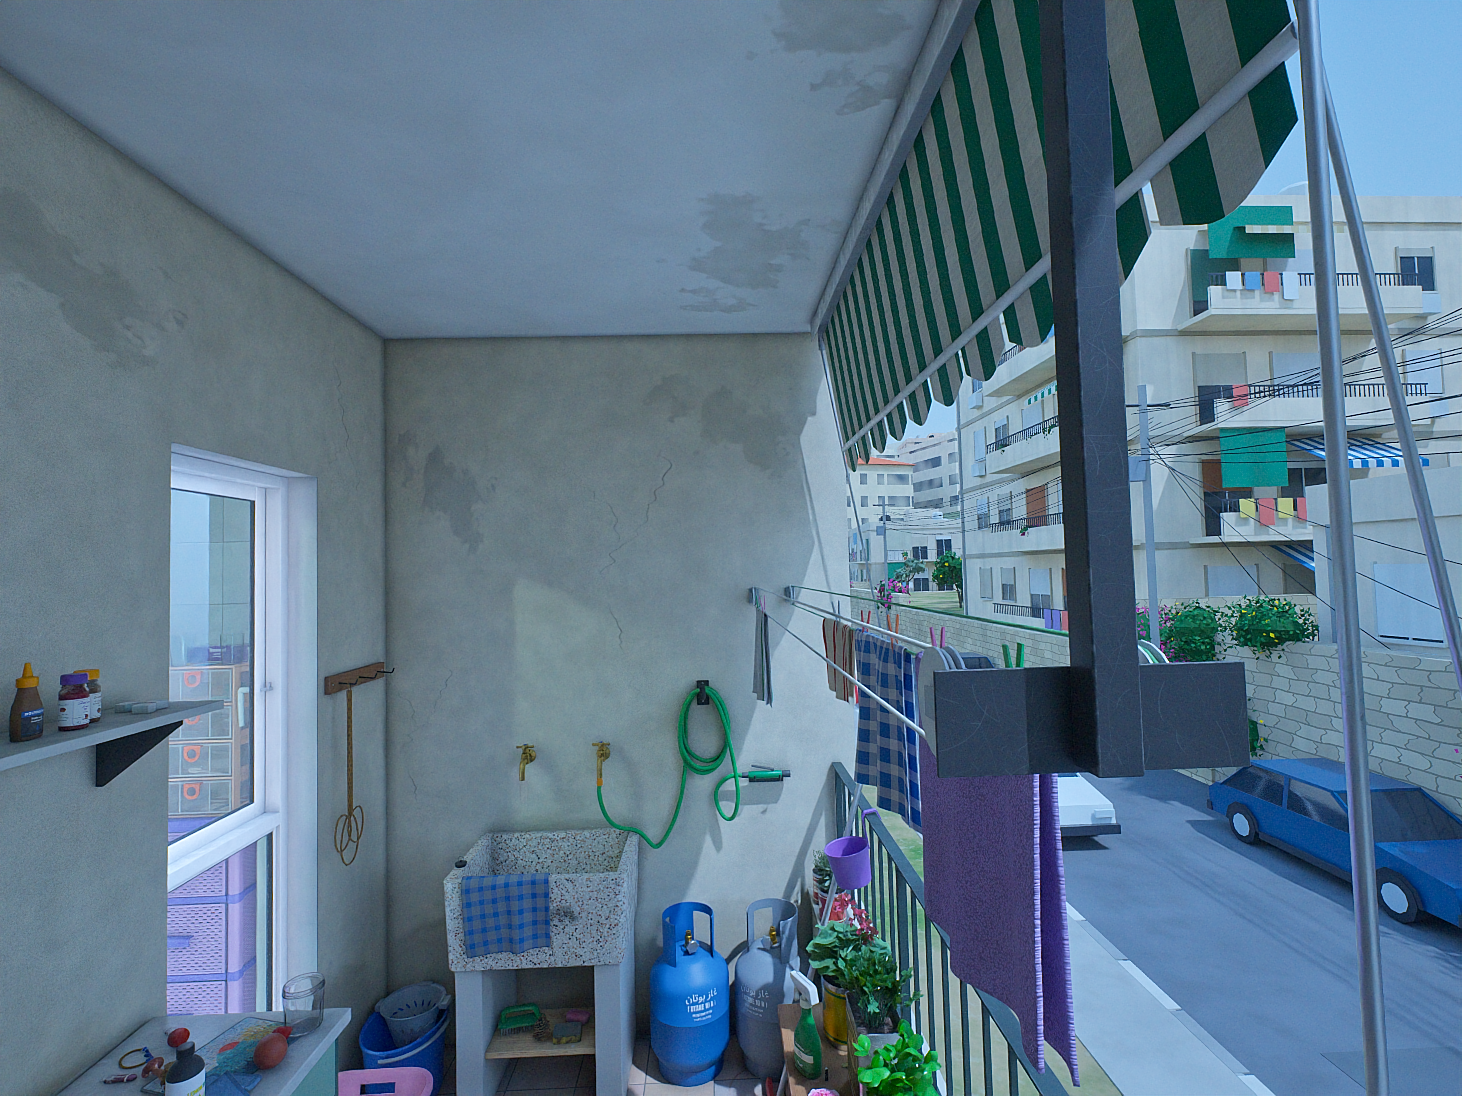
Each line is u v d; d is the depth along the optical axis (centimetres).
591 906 235.8
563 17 124.4
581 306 258.5
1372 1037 54.1
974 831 83.8
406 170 169.6
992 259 128.2
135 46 128.4
